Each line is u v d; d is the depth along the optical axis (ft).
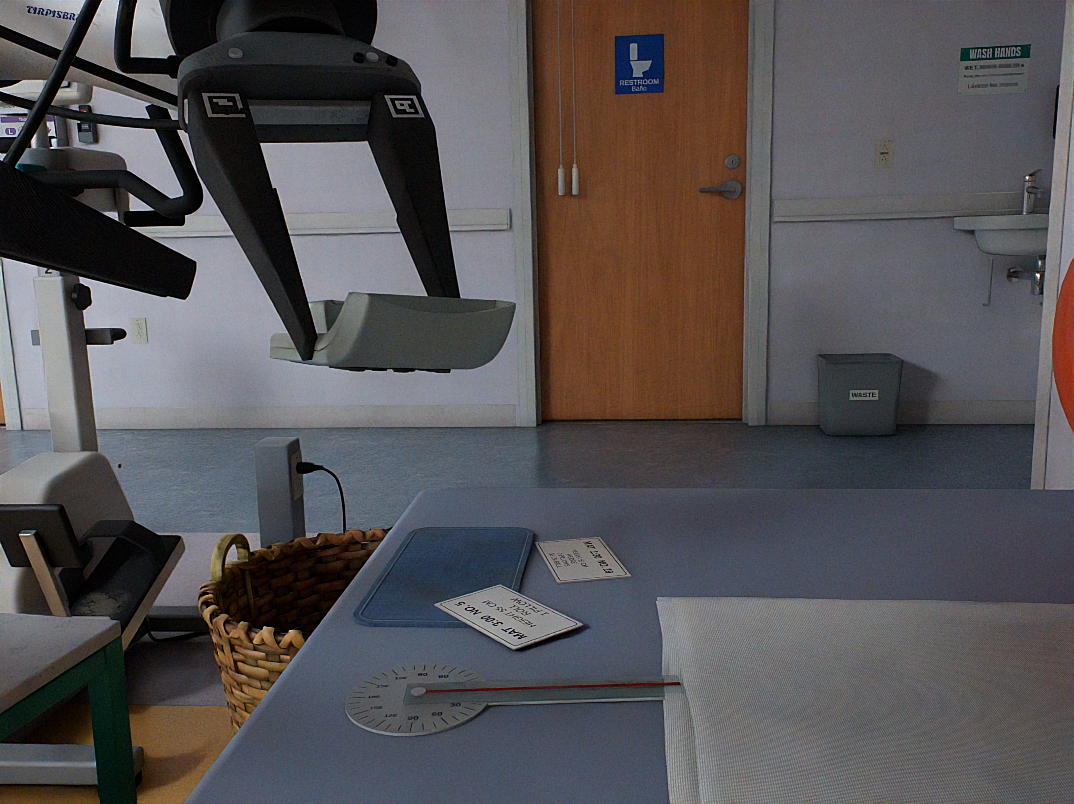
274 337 1.434
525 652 2.655
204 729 5.678
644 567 3.283
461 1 13.004
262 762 2.146
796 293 13.269
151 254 1.037
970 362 13.219
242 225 1.248
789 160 12.972
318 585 5.830
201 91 1.320
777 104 12.861
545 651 2.657
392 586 3.139
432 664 2.581
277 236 1.224
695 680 2.419
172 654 6.697
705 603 2.920
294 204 13.698
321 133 1.483
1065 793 1.946
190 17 1.474
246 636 4.469
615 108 13.329
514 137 13.213
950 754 2.088
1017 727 2.193
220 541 5.179
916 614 2.803
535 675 2.518
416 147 1.383
